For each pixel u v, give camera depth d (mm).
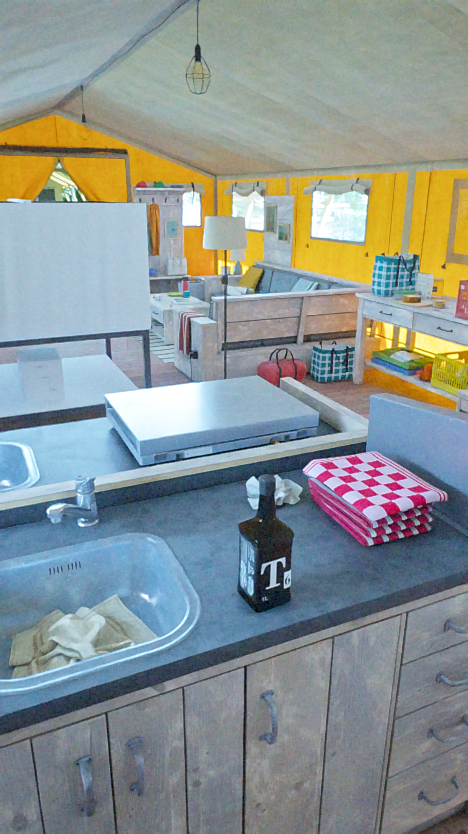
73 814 1063
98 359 5593
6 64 3906
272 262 8106
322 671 1221
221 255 10016
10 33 2938
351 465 1555
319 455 1794
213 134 7021
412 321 4823
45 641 1257
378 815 1480
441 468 1510
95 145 8875
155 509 1541
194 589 1226
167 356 6592
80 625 1251
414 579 1266
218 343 5522
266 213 8052
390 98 4184
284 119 5475
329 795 1365
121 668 1023
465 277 5191
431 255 5535
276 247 7947
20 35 3074
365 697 1307
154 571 1387
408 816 1539
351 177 6483
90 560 1368
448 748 1516
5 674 1203
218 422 1841
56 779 1022
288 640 1141
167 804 1155
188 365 5791
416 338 5870
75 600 1374
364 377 5899
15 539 1403
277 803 1296
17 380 4947
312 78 4301
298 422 1913
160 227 9524
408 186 5689
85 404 4393
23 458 1835
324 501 1530
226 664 1105
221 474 1669
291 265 7682
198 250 10041
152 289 9787
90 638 1206
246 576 1169
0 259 3823
